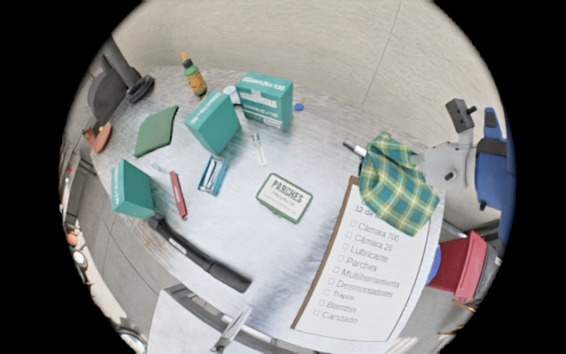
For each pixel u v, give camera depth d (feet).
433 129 1.872
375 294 0.803
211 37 2.101
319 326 0.750
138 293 2.953
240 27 1.808
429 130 1.940
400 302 0.759
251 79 0.965
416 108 1.799
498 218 1.769
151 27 1.815
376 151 1.077
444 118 1.584
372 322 0.730
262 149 1.148
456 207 2.871
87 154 4.188
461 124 0.404
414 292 0.784
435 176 0.586
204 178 1.077
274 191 0.979
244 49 2.232
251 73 0.989
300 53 1.987
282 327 0.767
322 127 1.214
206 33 2.020
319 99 1.314
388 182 0.931
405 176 0.973
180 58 2.825
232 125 1.127
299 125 1.222
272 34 1.815
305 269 0.900
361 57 1.632
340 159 1.126
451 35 0.607
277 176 1.010
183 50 2.545
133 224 0.973
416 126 2.054
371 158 1.020
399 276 0.829
